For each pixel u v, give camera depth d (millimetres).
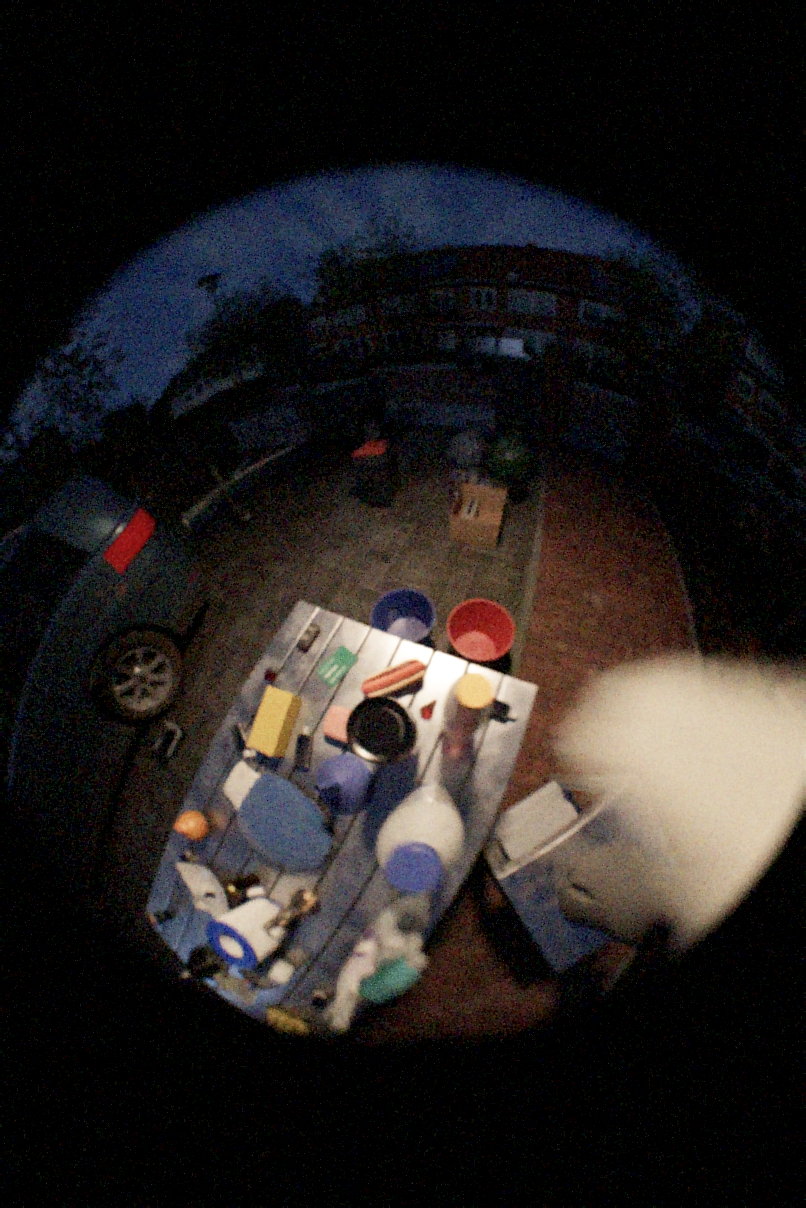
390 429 3185
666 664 1019
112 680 781
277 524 2111
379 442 1710
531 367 1732
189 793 362
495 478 2105
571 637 1225
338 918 229
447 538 1729
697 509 1786
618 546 1547
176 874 229
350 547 1788
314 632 558
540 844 384
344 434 2349
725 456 1762
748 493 1137
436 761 400
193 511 1664
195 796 360
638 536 1593
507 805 838
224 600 1671
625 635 1172
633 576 1383
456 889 259
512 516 1807
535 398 1998
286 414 1755
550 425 2283
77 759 471
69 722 477
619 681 1042
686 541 1517
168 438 2108
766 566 1169
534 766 915
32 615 396
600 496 1912
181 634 1238
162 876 211
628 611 1250
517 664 1191
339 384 2715
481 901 591
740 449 1439
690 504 1847
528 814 699
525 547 1615
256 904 211
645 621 1192
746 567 938
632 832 307
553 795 720
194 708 1204
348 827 343
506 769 374
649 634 1142
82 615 598
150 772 940
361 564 1680
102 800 564
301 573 1706
